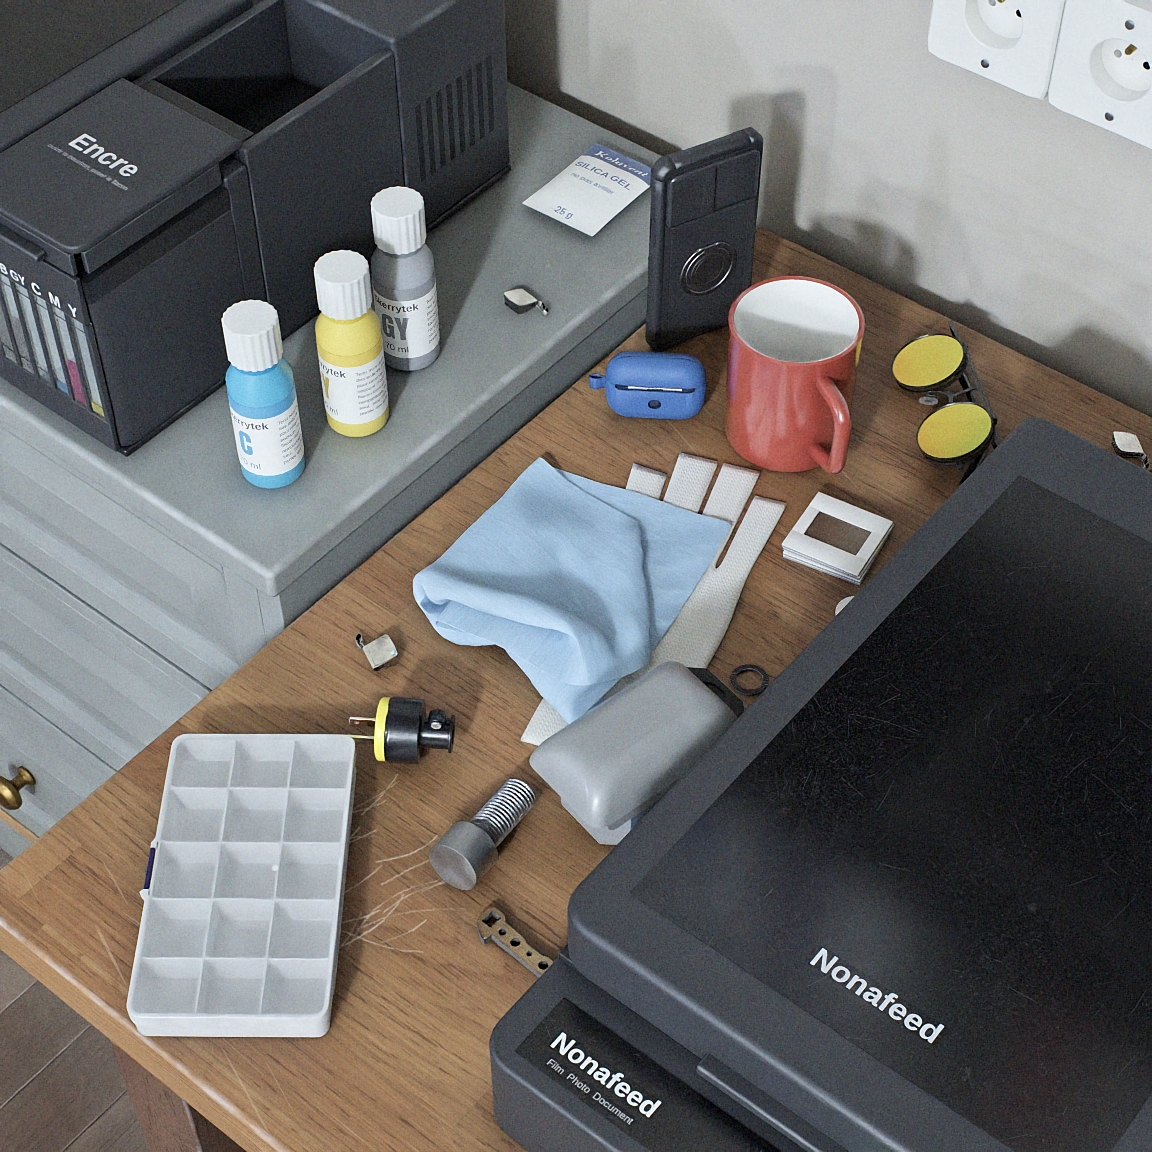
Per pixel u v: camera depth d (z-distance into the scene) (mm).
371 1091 1023
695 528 1268
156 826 1128
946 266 1426
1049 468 1141
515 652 1182
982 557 1097
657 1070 952
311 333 1363
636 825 986
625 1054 957
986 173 1354
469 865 1078
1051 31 1210
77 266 1187
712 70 1459
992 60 1250
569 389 1356
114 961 1072
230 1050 1038
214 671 1399
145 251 1203
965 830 981
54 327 1227
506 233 1430
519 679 1195
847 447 1244
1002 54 1243
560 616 1180
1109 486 1132
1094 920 948
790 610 1229
